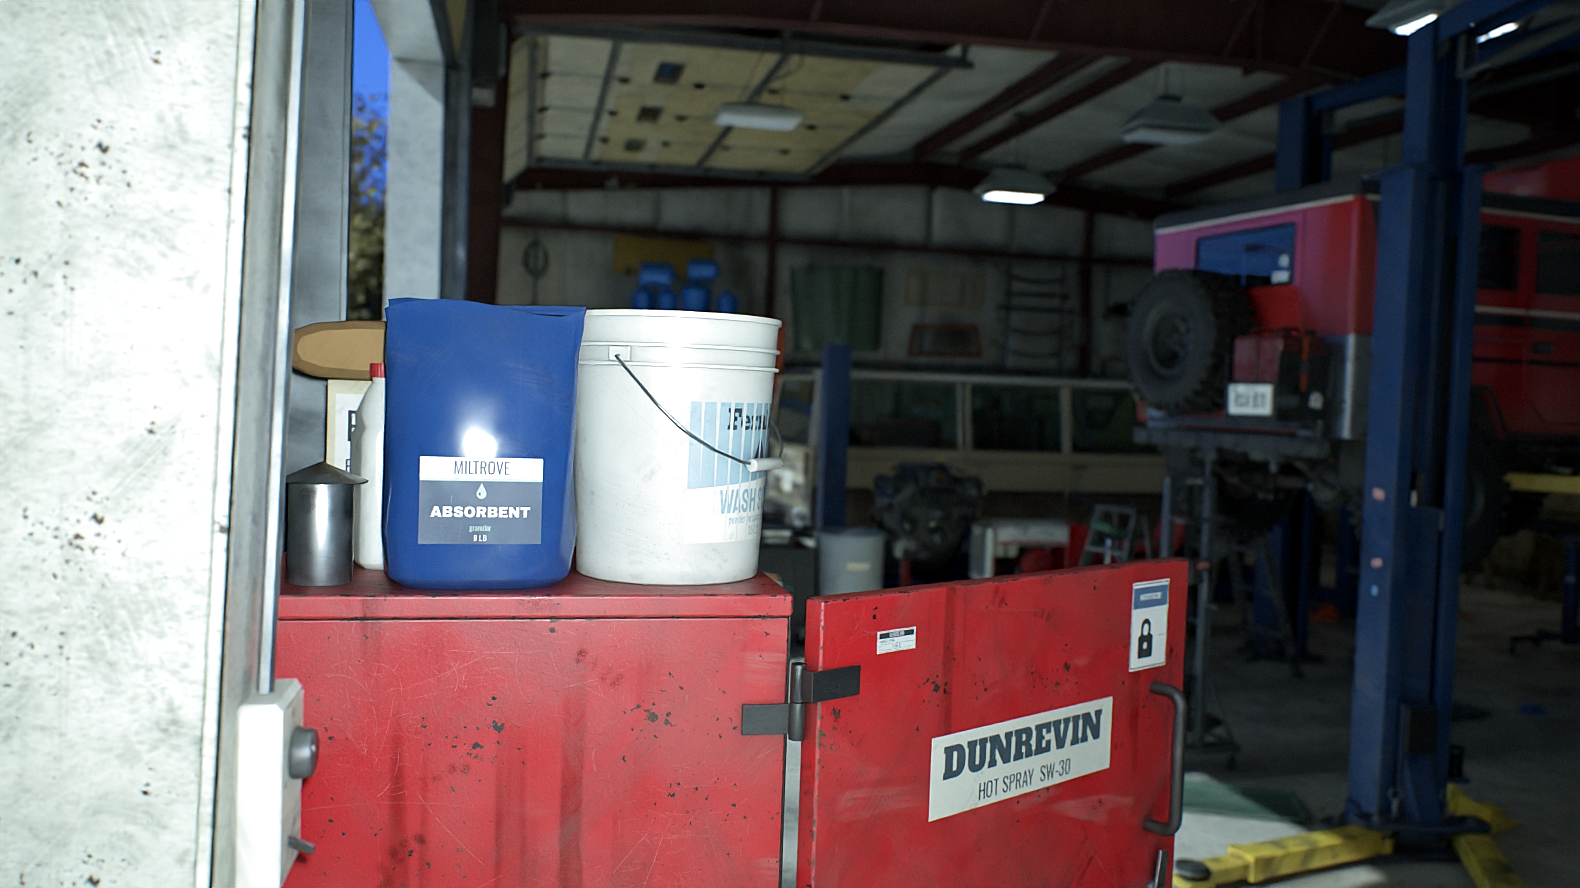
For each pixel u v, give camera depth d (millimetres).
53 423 958
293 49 981
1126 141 14505
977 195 16276
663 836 1541
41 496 958
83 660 970
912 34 8437
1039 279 16581
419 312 1506
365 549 1627
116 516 971
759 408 1642
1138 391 7124
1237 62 8990
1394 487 5010
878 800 1625
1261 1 8929
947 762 1713
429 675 1470
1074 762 1914
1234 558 8585
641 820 1534
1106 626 1952
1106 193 16655
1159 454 11128
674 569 1588
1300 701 7572
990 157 15982
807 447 10539
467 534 1484
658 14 7999
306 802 1446
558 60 9642
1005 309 16210
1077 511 10966
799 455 10834
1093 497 10993
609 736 1520
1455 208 5135
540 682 1498
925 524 8994
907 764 1659
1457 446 5004
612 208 15246
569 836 1515
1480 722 7204
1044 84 11918
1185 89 11975
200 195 973
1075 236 16630
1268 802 5585
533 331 1539
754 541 1673
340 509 1507
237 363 895
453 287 6928
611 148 13153
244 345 903
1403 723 5025
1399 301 5020
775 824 1572
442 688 1474
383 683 1458
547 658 1499
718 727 1549
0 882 965
